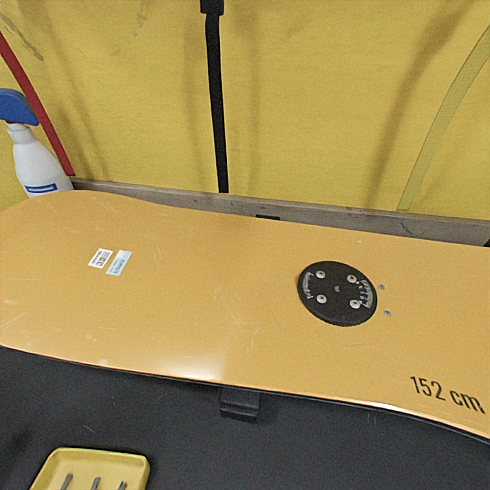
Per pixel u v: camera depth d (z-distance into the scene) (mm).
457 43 446
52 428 416
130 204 553
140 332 381
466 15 431
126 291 425
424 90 483
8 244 437
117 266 455
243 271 446
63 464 389
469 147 528
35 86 599
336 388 329
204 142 608
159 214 543
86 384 450
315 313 386
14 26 541
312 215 655
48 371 465
